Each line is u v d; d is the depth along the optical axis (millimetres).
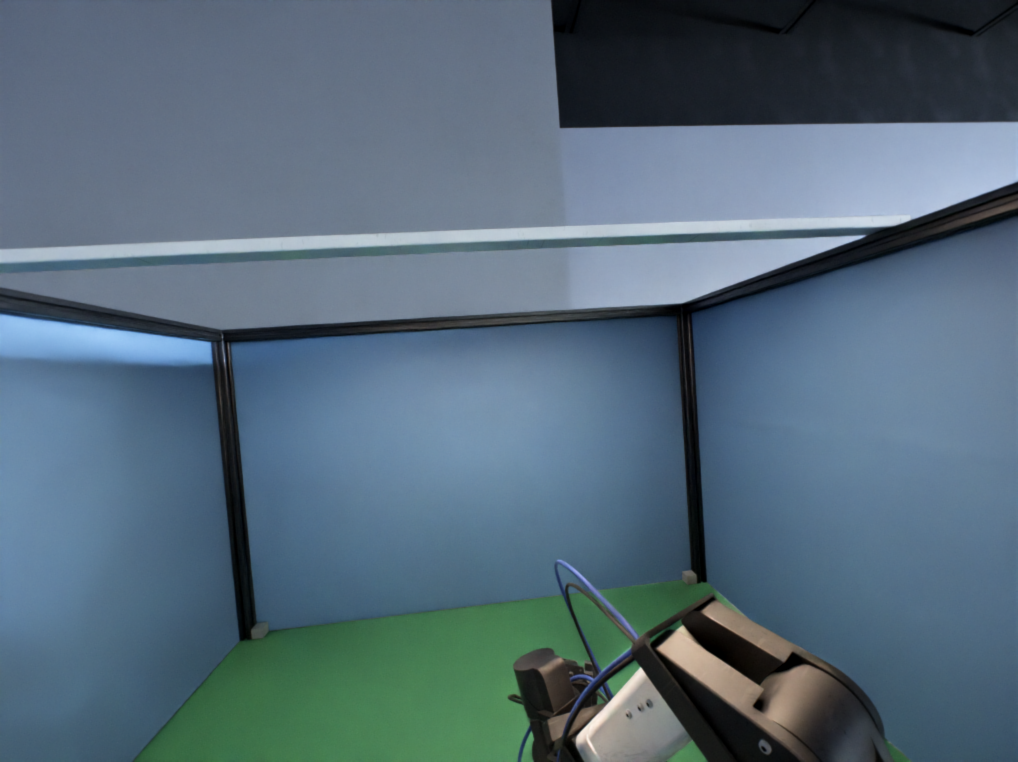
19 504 520
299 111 1027
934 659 523
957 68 3014
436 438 1017
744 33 2864
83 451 611
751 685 243
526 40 1072
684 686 256
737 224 491
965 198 3044
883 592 586
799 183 2925
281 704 751
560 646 858
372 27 1038
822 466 677
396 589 1016
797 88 2907
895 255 536
